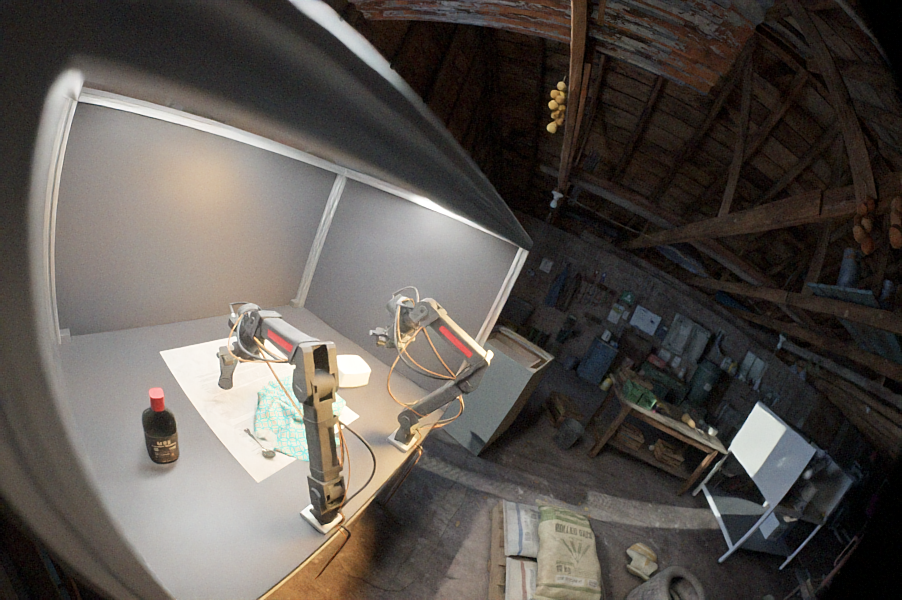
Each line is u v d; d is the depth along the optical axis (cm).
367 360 143.9
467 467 202.7
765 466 105.1
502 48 272.7
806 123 72.3
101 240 66.8
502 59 288.4
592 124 297.9
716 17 28.8
